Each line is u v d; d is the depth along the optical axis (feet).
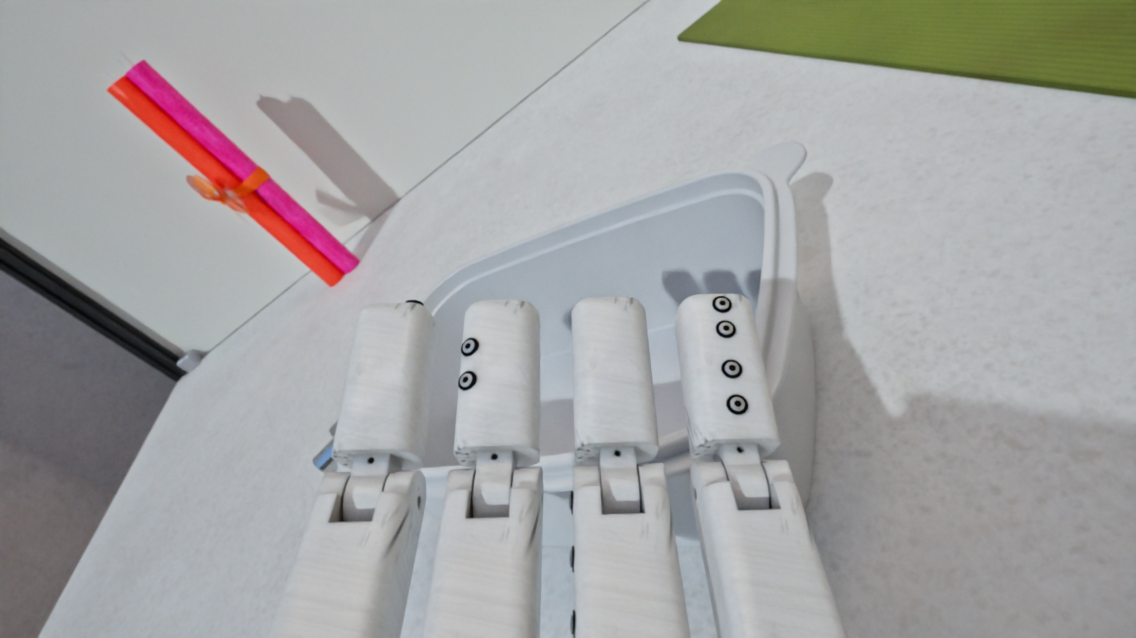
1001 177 0.738
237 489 1.409
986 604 0.467
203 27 1.934
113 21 1.868
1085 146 0.699
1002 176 0.738
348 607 0.251
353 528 0.278
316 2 1.980
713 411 0.316
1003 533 0.491
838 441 0.628
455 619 0.246
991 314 0.625
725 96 1.328
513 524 0.278
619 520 0.279
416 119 2.241
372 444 0.308
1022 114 0.788
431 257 1.716
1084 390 0.528
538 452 0.321
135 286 2.278
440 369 0.927
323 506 0.287
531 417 0.319
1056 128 0.741
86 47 1.882
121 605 1.347
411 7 2.057
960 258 0.693
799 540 0.270
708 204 0.716
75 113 1.960
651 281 0.845
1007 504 0.503
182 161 2.109
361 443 0.308
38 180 2.026
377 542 0.273
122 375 2.863
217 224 2.244
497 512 0.296
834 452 0.622
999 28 0.918
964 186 0.762
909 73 0.993
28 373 2.747
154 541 1.484
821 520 0.583
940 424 0.580
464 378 0.327
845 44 1.155
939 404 0.593
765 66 1.315
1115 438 0.491
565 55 2.266
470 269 0.932
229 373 2.101
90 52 1.891
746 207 0.689
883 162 0.881
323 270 2.046
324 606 0.251
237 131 2.107
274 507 1.244
